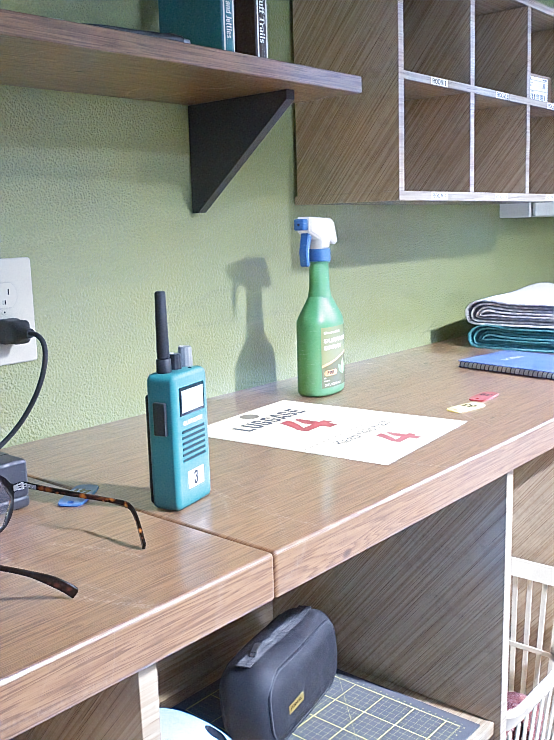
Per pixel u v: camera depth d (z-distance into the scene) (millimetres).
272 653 1072
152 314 1143
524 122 1512
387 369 1423
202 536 683
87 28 762
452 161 1385
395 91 1193
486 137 1565
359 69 1227
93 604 564
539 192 1733
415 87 1281
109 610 555
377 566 1206
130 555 648
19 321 944
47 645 510
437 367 1427
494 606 1087
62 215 1019
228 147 1115
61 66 845
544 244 2097
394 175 1215
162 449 737
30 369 1005
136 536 688
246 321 1288
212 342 1236
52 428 1037
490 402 1145
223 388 1263
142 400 1144
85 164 1038
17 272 973
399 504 779
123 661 538
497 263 1910
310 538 680
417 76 1222
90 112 1036
